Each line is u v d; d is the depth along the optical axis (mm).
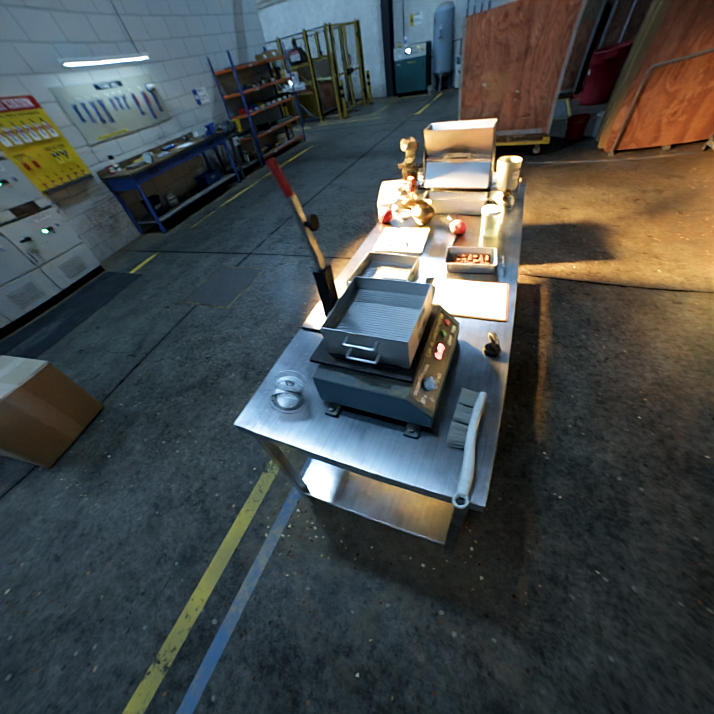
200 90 5171
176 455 1856
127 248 4500
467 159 1540
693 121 3446
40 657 1283
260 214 4292
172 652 1202
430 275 1345
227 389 2154
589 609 1083
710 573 1106
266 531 1477
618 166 3561
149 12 4345
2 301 3215
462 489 714
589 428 1532
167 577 1393
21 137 3417
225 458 1790
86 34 3809
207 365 2357
